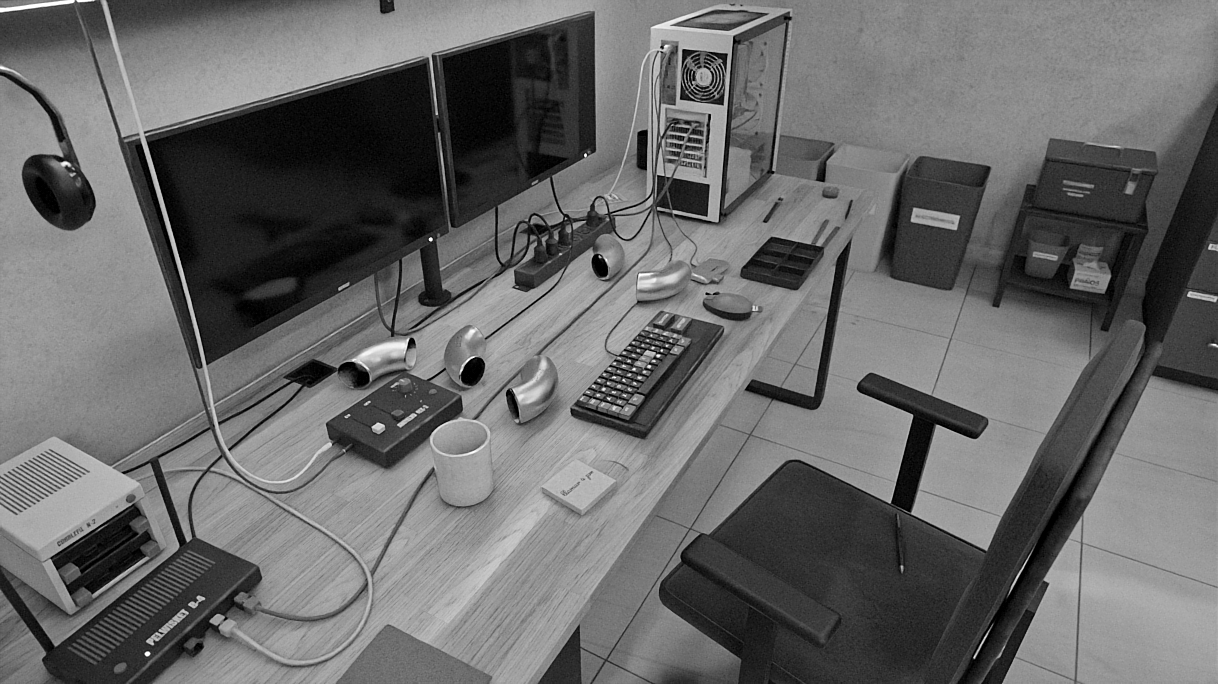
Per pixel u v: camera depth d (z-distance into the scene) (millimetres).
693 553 1088
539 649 874
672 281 1550
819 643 970
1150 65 2773
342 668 853
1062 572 1907
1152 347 1020
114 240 1090
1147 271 3073
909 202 3080
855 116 3364
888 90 3249
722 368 1366
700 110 1786
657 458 1157
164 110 1106
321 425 1228
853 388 2586
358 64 1393
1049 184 2798
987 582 878
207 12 1125
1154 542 1991
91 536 918
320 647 877
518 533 1027
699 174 1873
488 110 1474
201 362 1063
